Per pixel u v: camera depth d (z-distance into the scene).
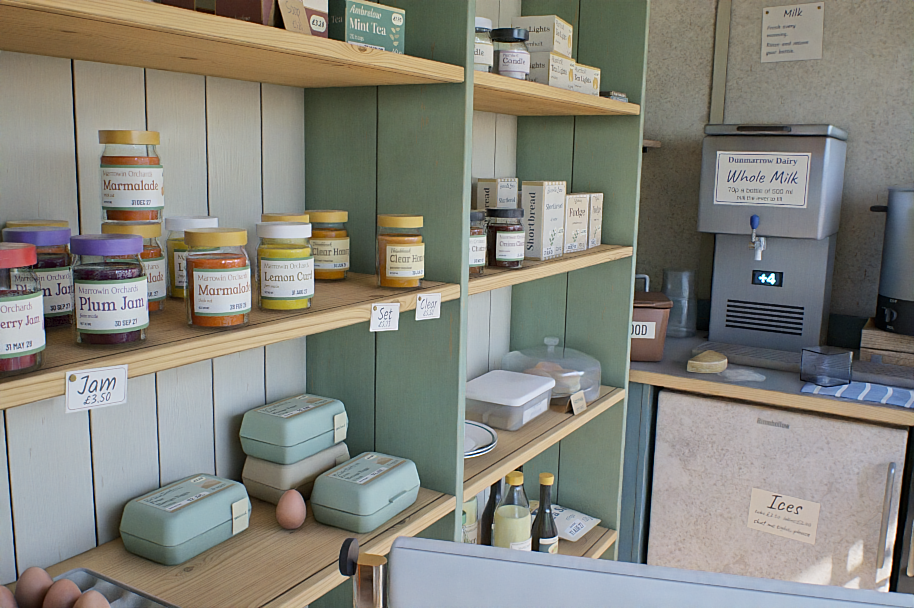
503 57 1.379
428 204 1.273
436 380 1.308
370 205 1.331
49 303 0.846
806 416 1.842
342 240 1.245
